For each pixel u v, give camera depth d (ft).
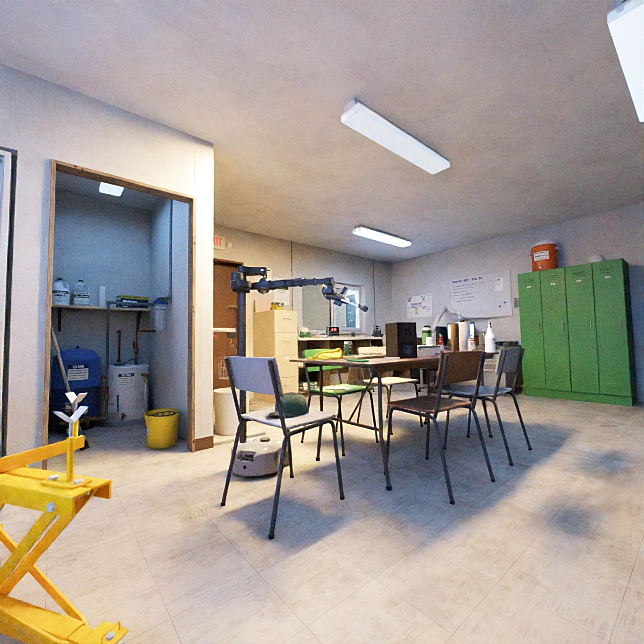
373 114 7.780
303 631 3.146
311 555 4.274
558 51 6.413
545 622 3.187
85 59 6.406
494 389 8.281
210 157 9.163
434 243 19.319
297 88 7.275
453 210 14.384
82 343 12.039
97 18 5.598
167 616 3.342
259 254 17.050
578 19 5.760
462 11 5.600
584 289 14.037
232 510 5.459
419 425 10.656
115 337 12.723
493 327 18.398
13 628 2.979
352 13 5.610
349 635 3.094
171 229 10.180
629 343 13.149
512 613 3.303
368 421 11.306
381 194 12.685
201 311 8.775
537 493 5.851
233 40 6.076
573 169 10.991
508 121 8.499
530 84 7.254
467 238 18.453
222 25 5.780
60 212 11.820
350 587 3.704
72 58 6.376
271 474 6.924
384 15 5.653
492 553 4.242
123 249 13.057
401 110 8.034
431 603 3.454
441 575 3.865
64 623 2.933
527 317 15.722
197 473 7.037
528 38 6.125
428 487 6.183
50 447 3.672
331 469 7.139
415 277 22.466
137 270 13.342
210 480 6.668
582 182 11.930
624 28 5.570
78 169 7.170
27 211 6.596
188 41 6.076
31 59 6.371
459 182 11.806
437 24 5.830
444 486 6.211
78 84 7.023
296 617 3.309
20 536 4.780
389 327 7.396
